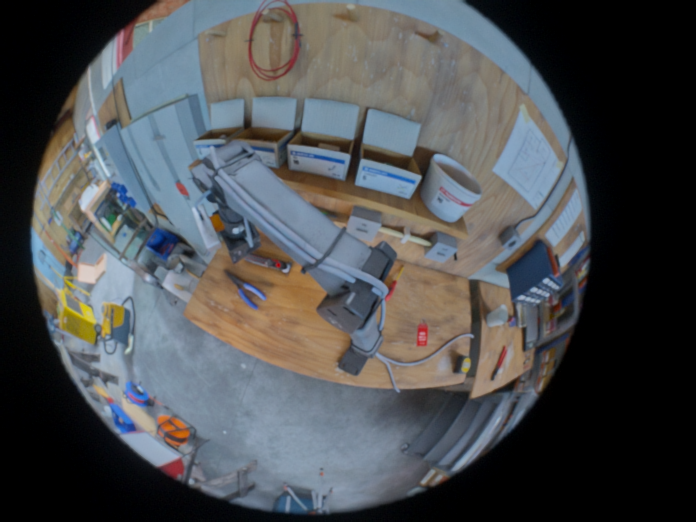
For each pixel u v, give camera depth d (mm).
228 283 579
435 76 173
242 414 766
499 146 197
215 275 592
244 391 900
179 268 930
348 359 441
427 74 178
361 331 232
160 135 375
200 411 691
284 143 337
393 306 551
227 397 841
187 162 457
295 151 314
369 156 350
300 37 187
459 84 157
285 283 595
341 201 530
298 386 970
